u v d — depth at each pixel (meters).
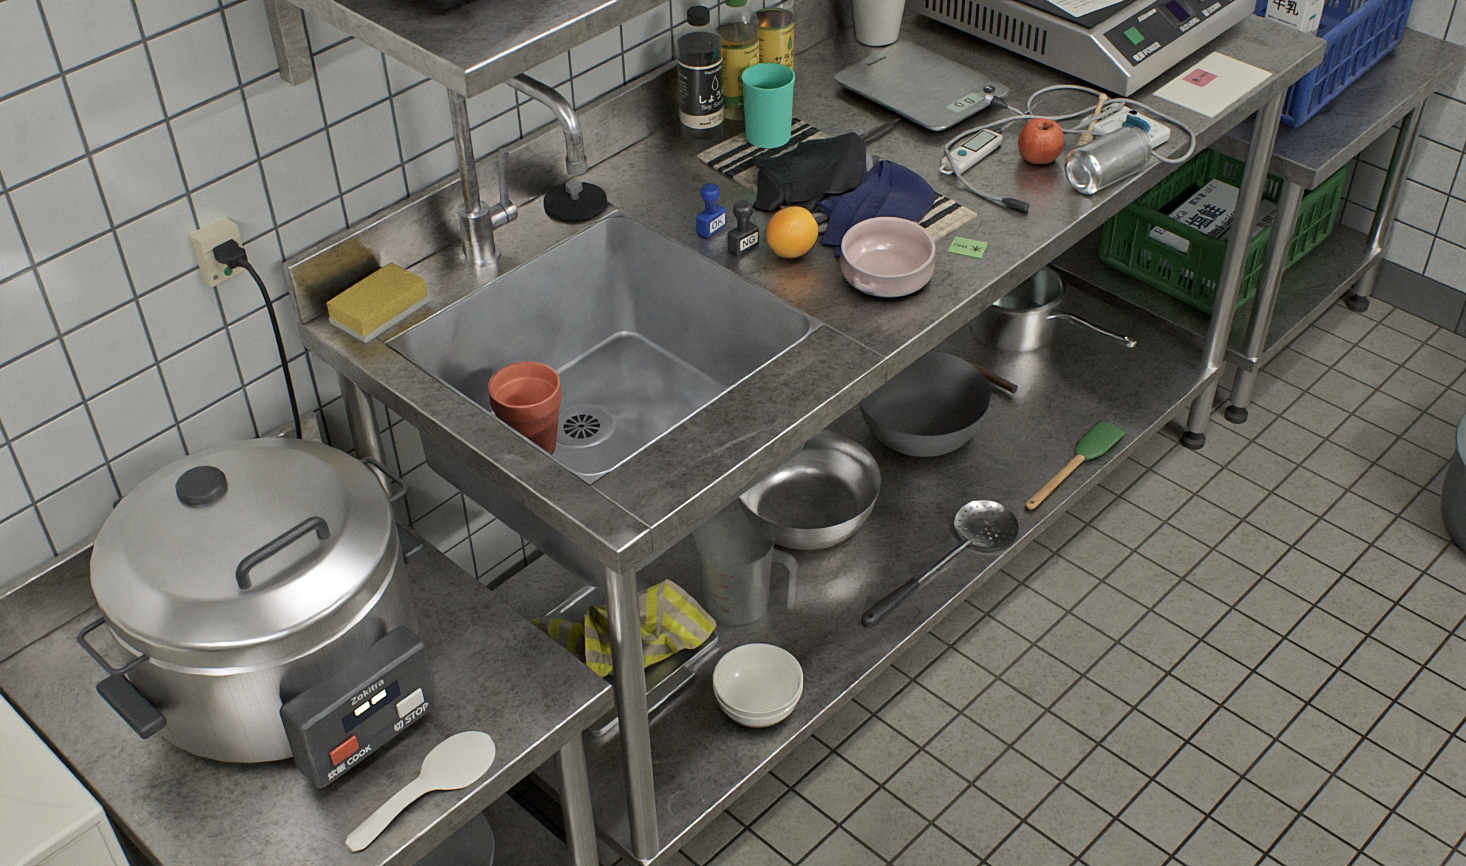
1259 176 2.708
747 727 2.398
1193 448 3.115
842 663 2.485
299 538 1.734
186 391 2.027
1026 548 2.933
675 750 2.370
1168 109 2.411
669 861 2.465
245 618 1.696
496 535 2.622
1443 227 3.258
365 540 1.779
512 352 2.212
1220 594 2.842
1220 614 2.807
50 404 1.891
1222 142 2.837
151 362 1.968
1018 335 2.997
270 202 1.986
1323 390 3.237
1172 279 3.184
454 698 1.912
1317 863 2.439
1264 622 2.792
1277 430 3.152
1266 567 2.887
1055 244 2.189
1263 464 3.083
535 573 2.637
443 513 2.499
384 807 1.785
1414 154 3.223
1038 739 2.619
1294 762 2.576
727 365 2.234
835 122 2.404
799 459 2.766
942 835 2.489
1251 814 2.506
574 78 2.269
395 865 1.766
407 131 2.092
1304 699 2.668
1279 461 3.088
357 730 1.788
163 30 1.774
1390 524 2.959
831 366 1.987
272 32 1.865
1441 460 3.081
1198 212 3.304
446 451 2.085
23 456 1.897
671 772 2.342
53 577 1.966
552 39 1.575
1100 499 3.022
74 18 1.693
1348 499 3.009
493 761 1.844
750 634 2.532
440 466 2.126
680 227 2.212
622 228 2.244
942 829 2.497
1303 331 3.376
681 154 2.348
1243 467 3.078
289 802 1.809
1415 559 2.893
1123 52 2.404
